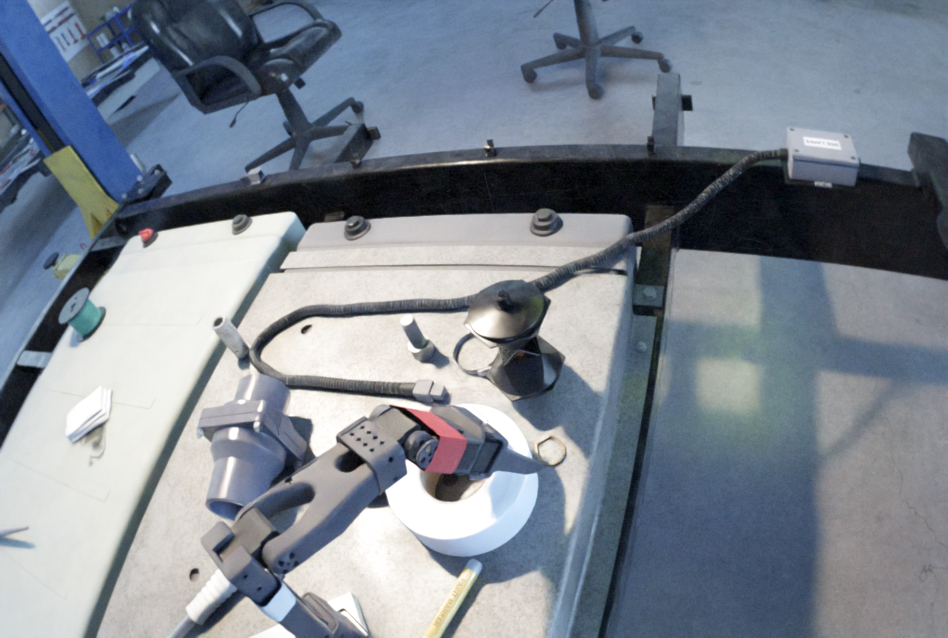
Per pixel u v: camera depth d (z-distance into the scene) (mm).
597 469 670
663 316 826
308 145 2366
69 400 1012
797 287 1366
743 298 1394
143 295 1123
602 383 691
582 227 854
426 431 486
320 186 1123
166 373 946
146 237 1235
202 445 814
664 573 1100
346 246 989
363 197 1123
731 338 1342
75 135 1804
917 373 1140
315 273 954
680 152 863
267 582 393
